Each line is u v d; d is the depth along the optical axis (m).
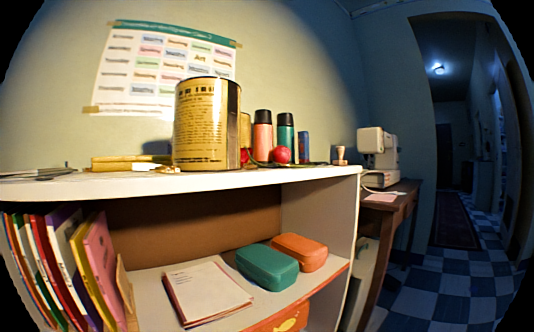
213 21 0.587
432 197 1.071
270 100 0.781
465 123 3.628
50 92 0.249
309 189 0.674
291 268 0.422
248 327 0.286
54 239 0.129
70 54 0.270
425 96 1.060
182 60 0.534
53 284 0.106
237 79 0.676
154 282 0.396
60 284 0.125
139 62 0.442
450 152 4.211
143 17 0.414
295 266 0.432
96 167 0.312
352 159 1.262
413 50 1.047
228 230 0.641
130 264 0.422
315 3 1.034
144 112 0.475
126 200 0.430
